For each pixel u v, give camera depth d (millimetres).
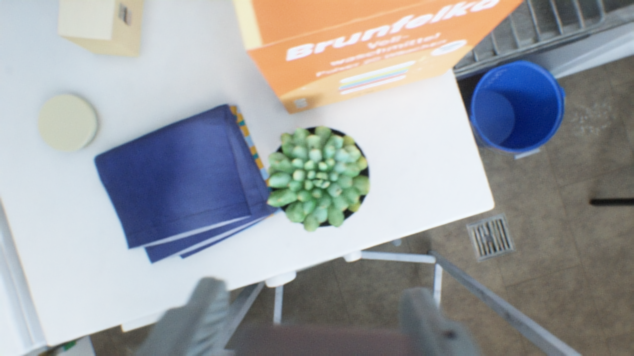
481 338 1491
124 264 501
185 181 480
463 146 491
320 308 1500
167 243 485
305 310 1501
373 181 494
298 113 495
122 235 500
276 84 341
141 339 1514
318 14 244
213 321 140
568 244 1481
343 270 1497
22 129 501
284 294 1502
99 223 501
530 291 1486
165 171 480
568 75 1475
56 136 486
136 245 494
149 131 498
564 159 1478
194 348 115
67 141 485
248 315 1505
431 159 492
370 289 1496
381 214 494
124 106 499
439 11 265
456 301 1491
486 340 1490
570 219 1480
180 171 480
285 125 495
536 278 1485
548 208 1481
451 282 1490
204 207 480
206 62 496
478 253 1489
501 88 1435
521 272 1485
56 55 499
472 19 300
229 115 477
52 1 499
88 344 1502
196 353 120
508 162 1482
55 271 502
